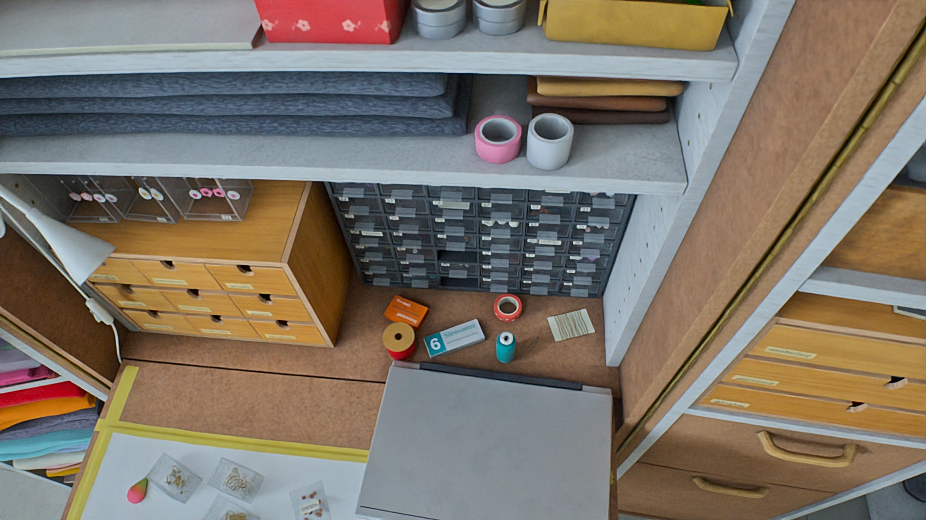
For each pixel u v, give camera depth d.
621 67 0.384
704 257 0.479
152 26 0.420
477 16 0.392
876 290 0.410
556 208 0.738
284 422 0.792
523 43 0.390
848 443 0.687
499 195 0.706
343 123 0.508
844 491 0.864
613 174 0.485
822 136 0.301
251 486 0.737
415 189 0.718
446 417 0.762
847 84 0.271
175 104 0.504
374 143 0.521
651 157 0.495
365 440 0.773
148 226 0.696
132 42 0.409
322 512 0.719
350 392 0.814
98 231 0.696
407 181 0.511
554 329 0.854
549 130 0.496
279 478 0.746
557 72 0.394
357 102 0.489
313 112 0.498
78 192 0.737
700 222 0.494
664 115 0.505
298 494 0.733
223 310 0.783
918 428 0.615
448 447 0.739
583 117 0.509
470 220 0.780
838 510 1.356
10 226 0.644
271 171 0.516
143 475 0.753
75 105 0.518
